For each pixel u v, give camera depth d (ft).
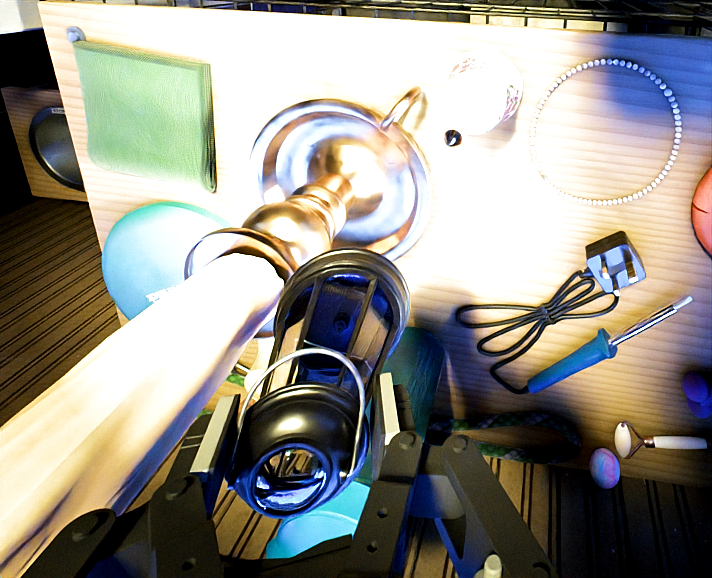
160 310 0.759
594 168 1.357
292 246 1.014
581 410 1.629
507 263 1.489
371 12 3.506
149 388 0.653
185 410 0.677
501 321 1.547
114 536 0.374
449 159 1.405
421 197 1.326
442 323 1.591
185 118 1.431
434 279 1.541
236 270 0.870
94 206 1.625
